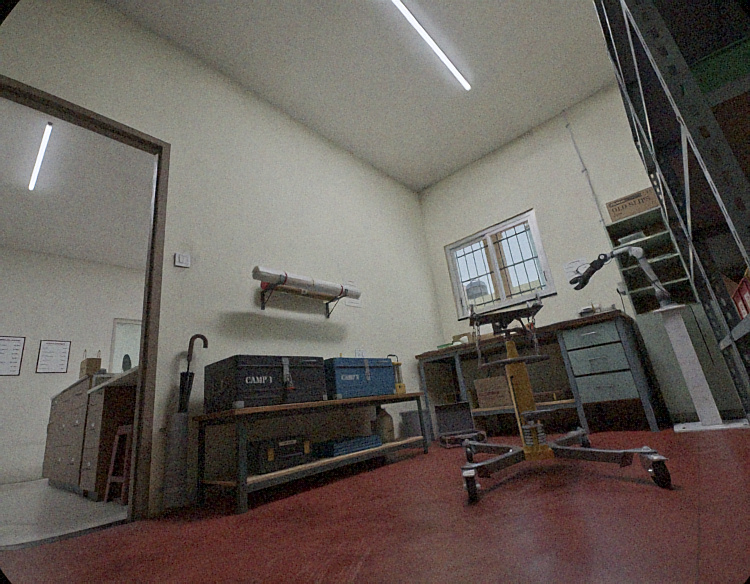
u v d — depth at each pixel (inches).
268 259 104.25
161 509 68.00
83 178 148.01
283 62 110.49
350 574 33.37
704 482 46.53
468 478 52.49
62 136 126.39
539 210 145.73
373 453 87.46
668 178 55.96
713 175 24.65
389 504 55.25
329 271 122.02
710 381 94.02
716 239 56.22
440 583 29.73
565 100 139.67
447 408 120.84
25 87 70.77
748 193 23.32
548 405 109.22
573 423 126.71
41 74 73.70
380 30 104.72
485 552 34.45
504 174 158.35
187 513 65.85
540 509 44.50
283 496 70.17
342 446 84.44
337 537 43.60
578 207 136.00
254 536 47.88
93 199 161.70
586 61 123.60
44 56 75.01
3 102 110.07
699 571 26.05
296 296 108.09
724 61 26.80
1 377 173.81
